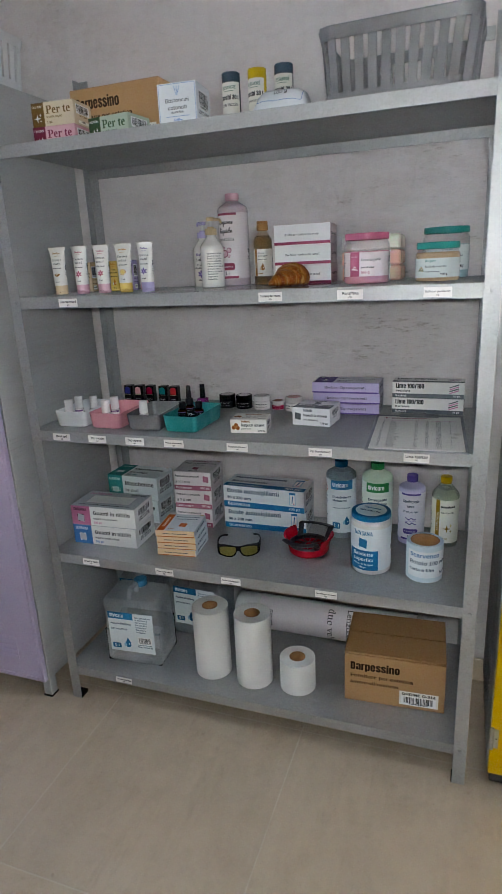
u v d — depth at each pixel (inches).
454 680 68.75
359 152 62.52
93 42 68.33
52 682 76.00
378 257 52.91
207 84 65.56
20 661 74.18
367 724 62.87
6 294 63.84
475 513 52.03
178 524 68.33
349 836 55.84
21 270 65.77
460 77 45.60
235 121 49.14
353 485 68.42
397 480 71.66
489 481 68.07
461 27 44.42
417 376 67.29
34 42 70.63
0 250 62.67
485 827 56.08
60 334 72.72
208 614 68.31
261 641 67.19
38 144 55.54
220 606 69.80
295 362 71.55
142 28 66.09
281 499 71.04
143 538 71.20
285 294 51.99
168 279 73.83
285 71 57.98
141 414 64.44
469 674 56.77
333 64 48.33
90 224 73.81
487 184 59.32
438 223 62.02
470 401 66.18
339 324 68.48
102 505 70.35
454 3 43.92
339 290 50.34
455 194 60.72
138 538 70.02
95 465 81.29
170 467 81.86
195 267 67.18
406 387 64.46
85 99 62.05
